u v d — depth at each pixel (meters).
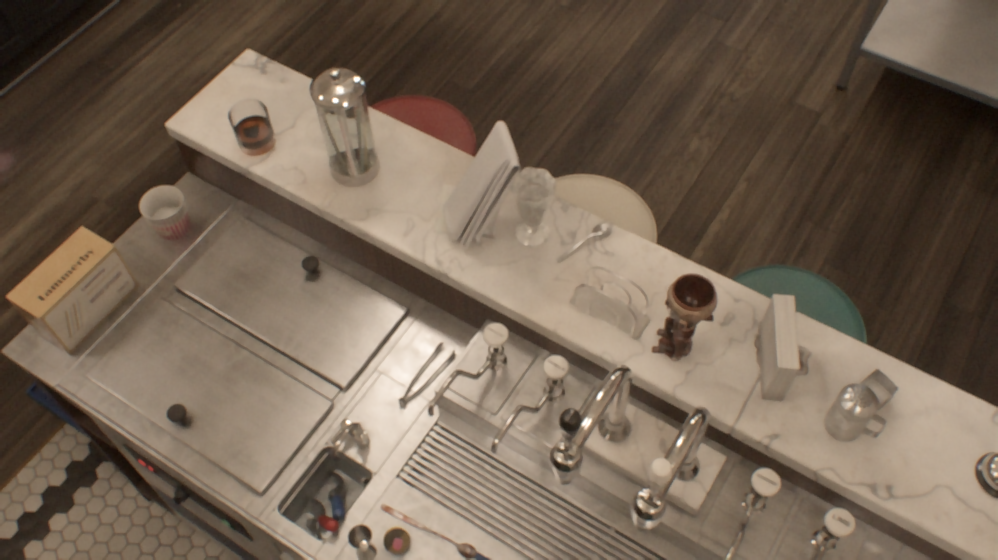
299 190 1.991
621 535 1.765
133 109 3.586
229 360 1.935
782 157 3.383
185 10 3.890
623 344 1.769
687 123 3.484
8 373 2.968
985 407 1.681
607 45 3.720
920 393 1.699
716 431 1.727
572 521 1.753
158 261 2.093
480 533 1.738
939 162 3.355
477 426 1.843
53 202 3.345
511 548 1.768
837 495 1.652
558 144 3.441
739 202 3.276
